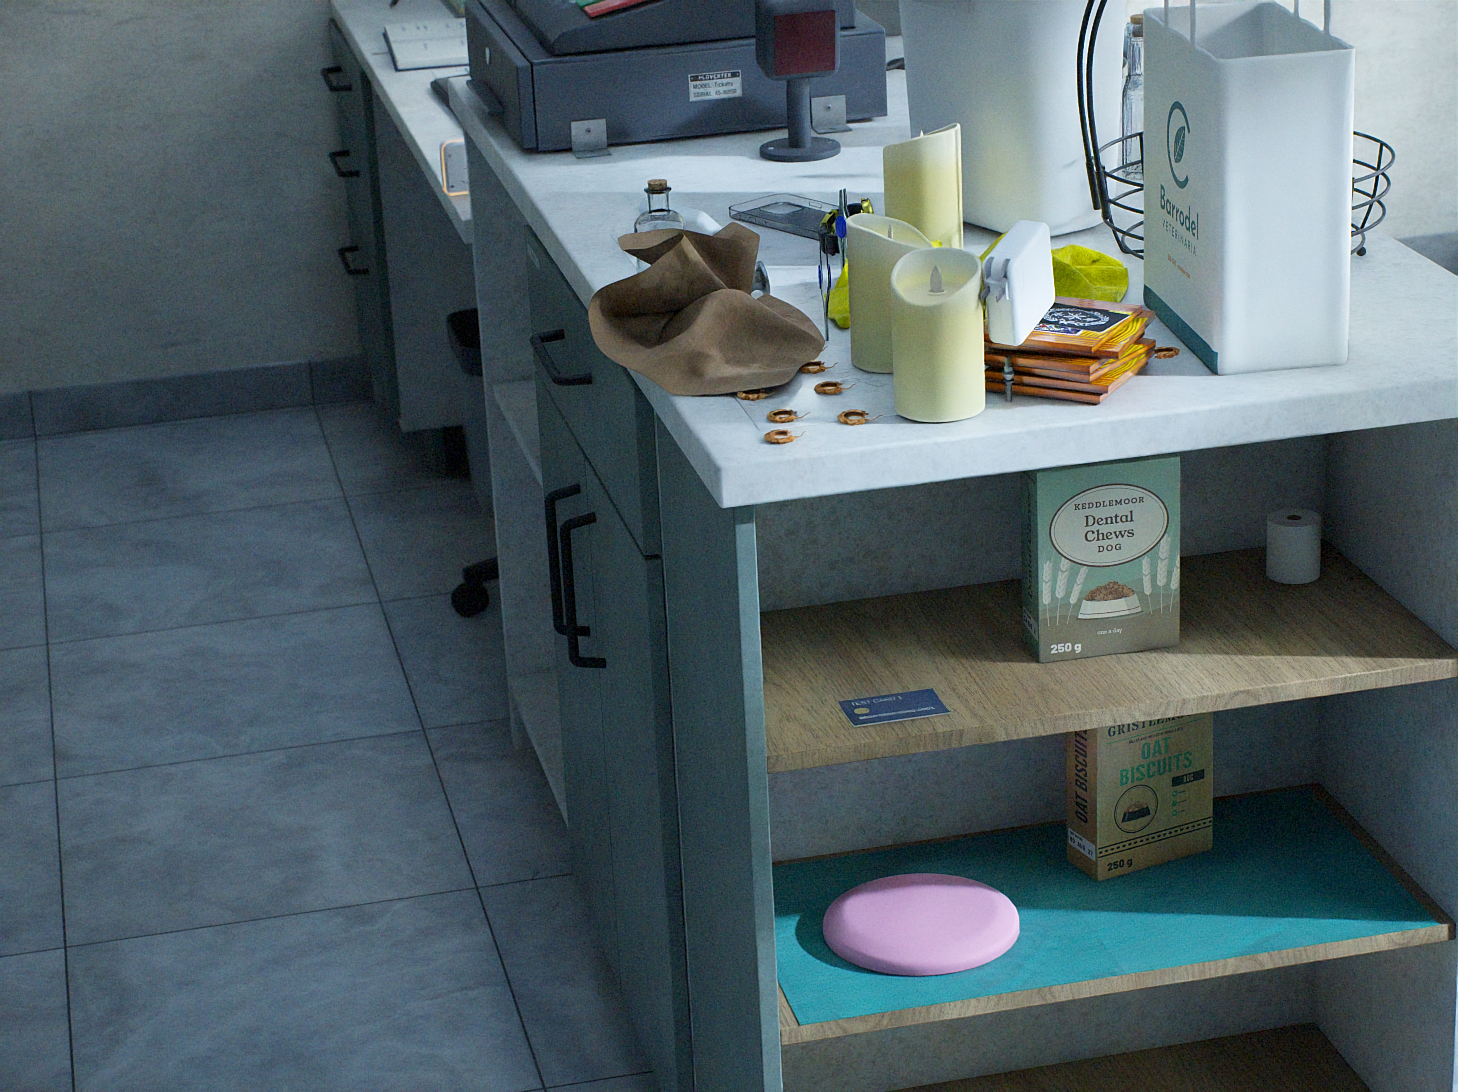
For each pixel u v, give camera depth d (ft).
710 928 9.448
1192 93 8.630
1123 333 8.567
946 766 9.898
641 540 9.450
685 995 9.983
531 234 10.982
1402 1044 9.807
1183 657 9.078
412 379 17.111
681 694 9.440
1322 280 8.619
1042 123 9.870
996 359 8.545
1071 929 9.346
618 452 9.670
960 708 8.814
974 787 9.946
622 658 10.104
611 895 11.025
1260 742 10.126
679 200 10.782
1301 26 8.831
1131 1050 10.416
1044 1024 10.305
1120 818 9.584
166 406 18.504
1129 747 9.516
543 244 10.767
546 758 12.919
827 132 11.599
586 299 9.980
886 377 8.795
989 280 8.347
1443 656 8.993
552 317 10.695
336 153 17.625
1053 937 9.305
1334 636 9.170
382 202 16.744
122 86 17.848
